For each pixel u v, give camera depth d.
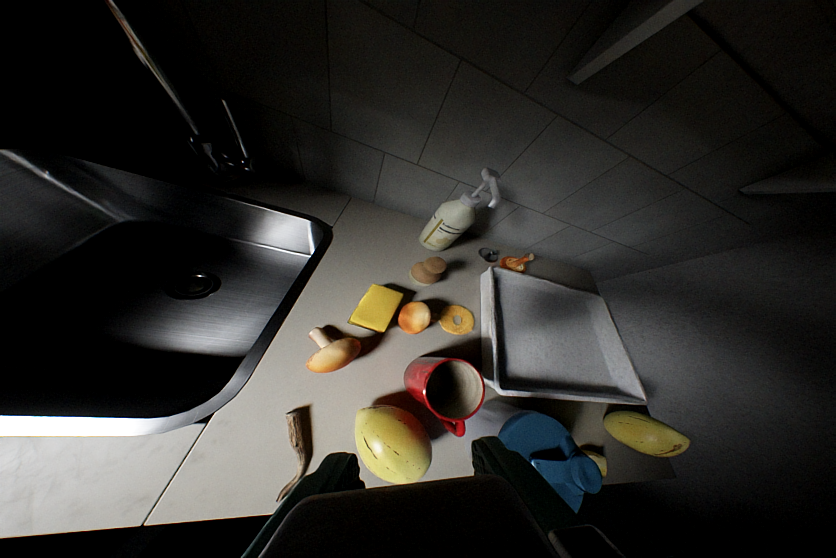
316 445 0.223
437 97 0.253
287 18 0.205
